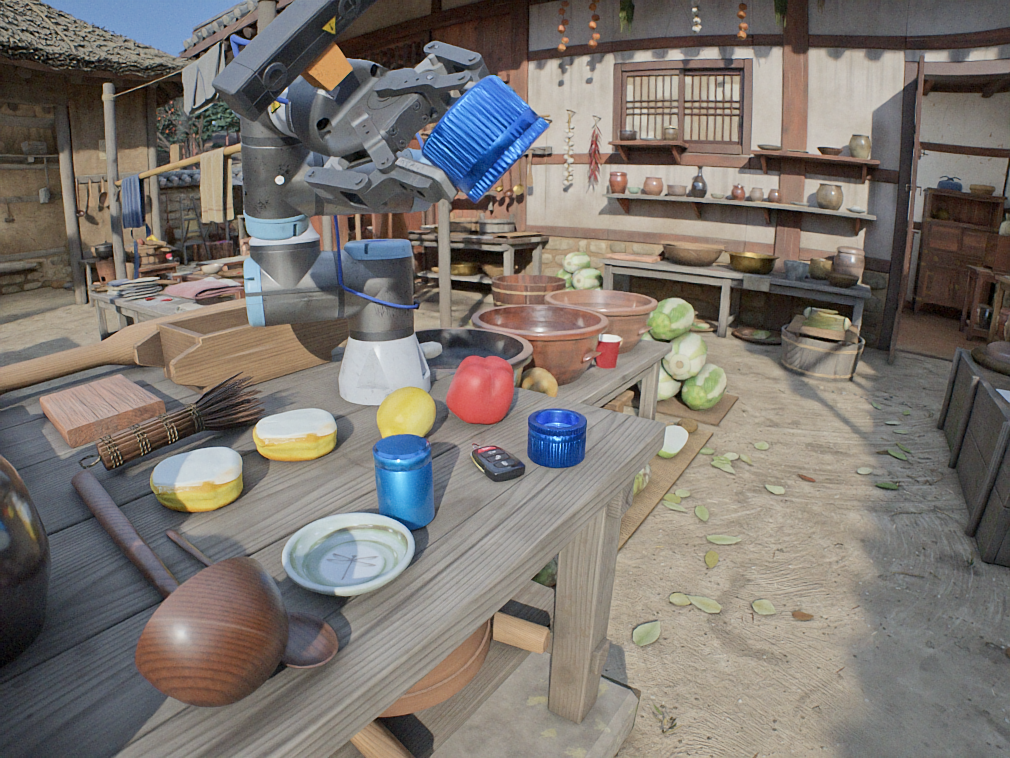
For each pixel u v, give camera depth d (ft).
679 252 11.972
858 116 10.283
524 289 12.129
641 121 13.373
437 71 1.121
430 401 1.949
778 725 2.748
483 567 1.306
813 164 11.182
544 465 1.807
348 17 0.983
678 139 12.940
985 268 13.148
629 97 13.379
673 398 8.075
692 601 3.887
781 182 11.692
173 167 8.486
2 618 0.788
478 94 0.844
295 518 1.478
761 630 3.563
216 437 1.964
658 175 13.436
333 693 0.911
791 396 8.303
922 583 3.825
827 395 8.364
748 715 2.854
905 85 9.450
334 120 1.116
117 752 0.709
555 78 14.179
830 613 3.649
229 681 0.732
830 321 9.279
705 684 3.133
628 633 3.624
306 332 2.750
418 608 1.157
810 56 10.441
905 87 9.464
